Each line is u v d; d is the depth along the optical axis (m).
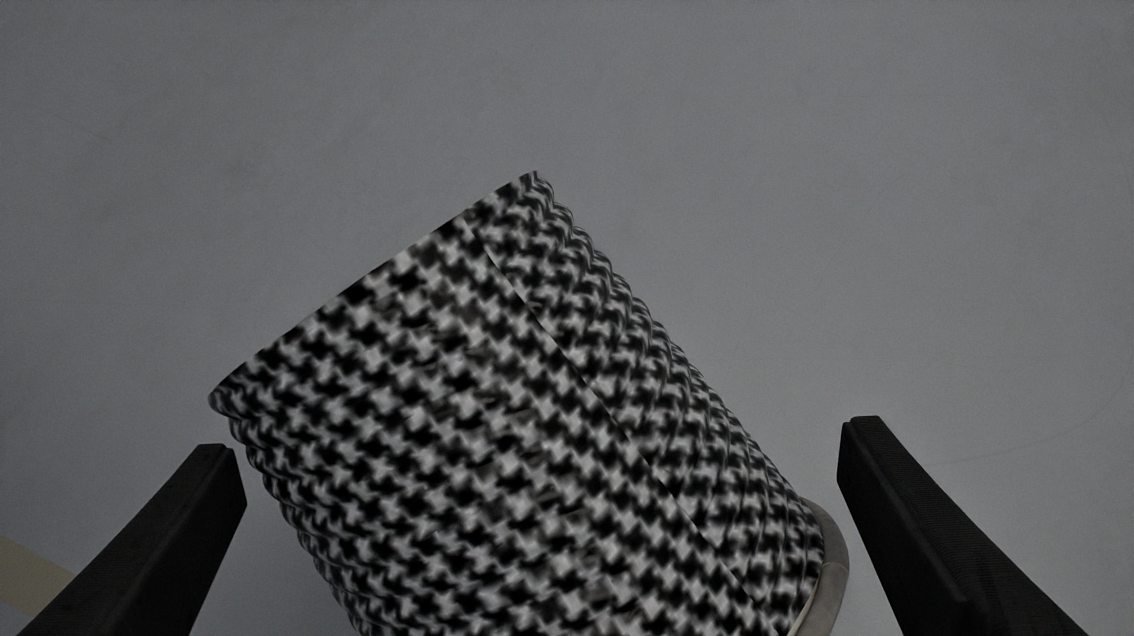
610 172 0.256
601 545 0.087
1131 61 0.249
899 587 0.090
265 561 0.228
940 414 0.221
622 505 0.089
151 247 0.265
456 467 0.086
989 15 0.259
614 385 0.092
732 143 0.254
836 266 0.238
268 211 0.265
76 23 0.300
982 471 0.215
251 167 0.271
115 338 0.256
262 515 0.233
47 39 0.299
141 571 0.086
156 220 0.268
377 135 0.270
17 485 0.244
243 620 0.224
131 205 0.271
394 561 0.089
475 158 0.263
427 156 0.265
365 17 0.286
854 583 0.210
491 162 0.262
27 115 0.289
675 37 0.269
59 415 0.250
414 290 0.087
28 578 0.234
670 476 0.092
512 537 0.087
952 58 0.256
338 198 0.263
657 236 0.247
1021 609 0.074
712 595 0.090
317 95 0.277
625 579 0.087
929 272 0.234
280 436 0.090
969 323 0.228
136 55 0.292
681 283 0.241
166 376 0.250
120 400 0.249
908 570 0.087
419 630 0.091
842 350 0.230
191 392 0.247
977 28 0.258
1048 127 0.245
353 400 0.086
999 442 0.217
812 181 0.247
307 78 0.280
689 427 0.097
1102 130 0.243
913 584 0.086
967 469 0.216
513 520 0.086
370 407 0.086
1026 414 0.219
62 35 0.299
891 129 0.250
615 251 0.247
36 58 0.297
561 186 0.256
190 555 0.095
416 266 0.086
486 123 0.266
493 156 0.262
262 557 0.229
